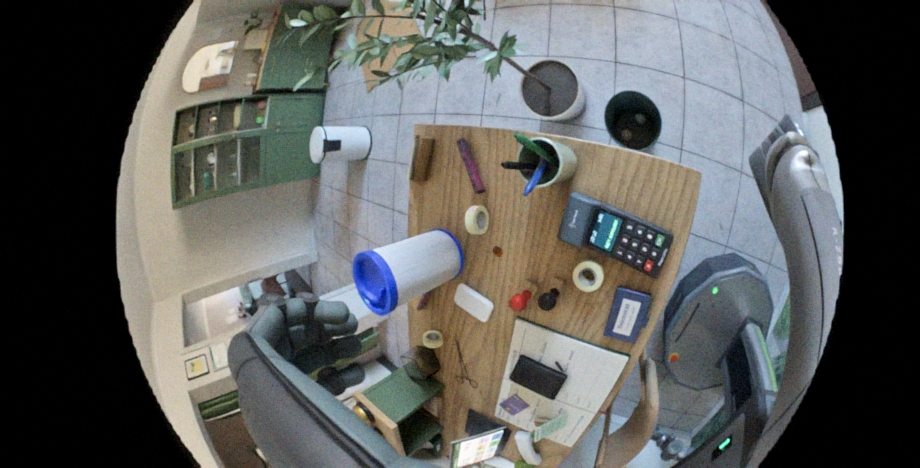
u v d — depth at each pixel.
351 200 2.196
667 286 0.381
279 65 1.565
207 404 0.636
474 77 1.320
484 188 0.548
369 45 0.342
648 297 0.390
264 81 1.507
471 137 0.541
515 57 1.169
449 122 1.470
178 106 0.837
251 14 1.033
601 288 0.454
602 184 0.420
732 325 0.617
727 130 0.692
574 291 0.485
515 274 0.550
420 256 0.495
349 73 1.949
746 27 0.357
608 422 0.681
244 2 0.812
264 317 0.084
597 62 0.964
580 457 0.973
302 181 2.588
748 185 0.677
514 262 0.546
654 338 1.055
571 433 0.533
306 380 0.054
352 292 2.276
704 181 0.820
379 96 1.762
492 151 0.522
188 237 1.378
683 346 0.758
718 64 0.611
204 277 1.607
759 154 0.132
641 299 0.398
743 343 0.520
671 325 0.788
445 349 0.727
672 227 0.363
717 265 0.717
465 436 0.807
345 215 2.306
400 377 0.773
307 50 1.739
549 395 0.504
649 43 0.792
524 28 1.096
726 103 0.656
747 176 0.673
